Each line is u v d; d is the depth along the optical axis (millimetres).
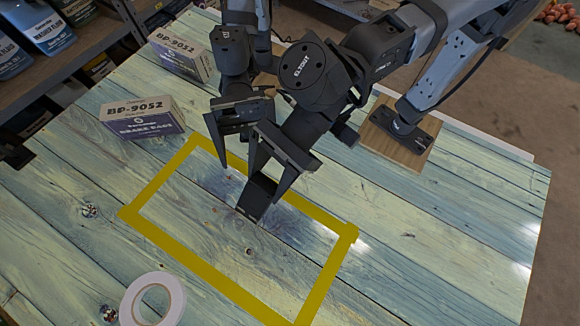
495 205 653
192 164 690
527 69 1935
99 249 595
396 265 589
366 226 626
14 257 586
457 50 441
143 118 639
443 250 605
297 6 2208
